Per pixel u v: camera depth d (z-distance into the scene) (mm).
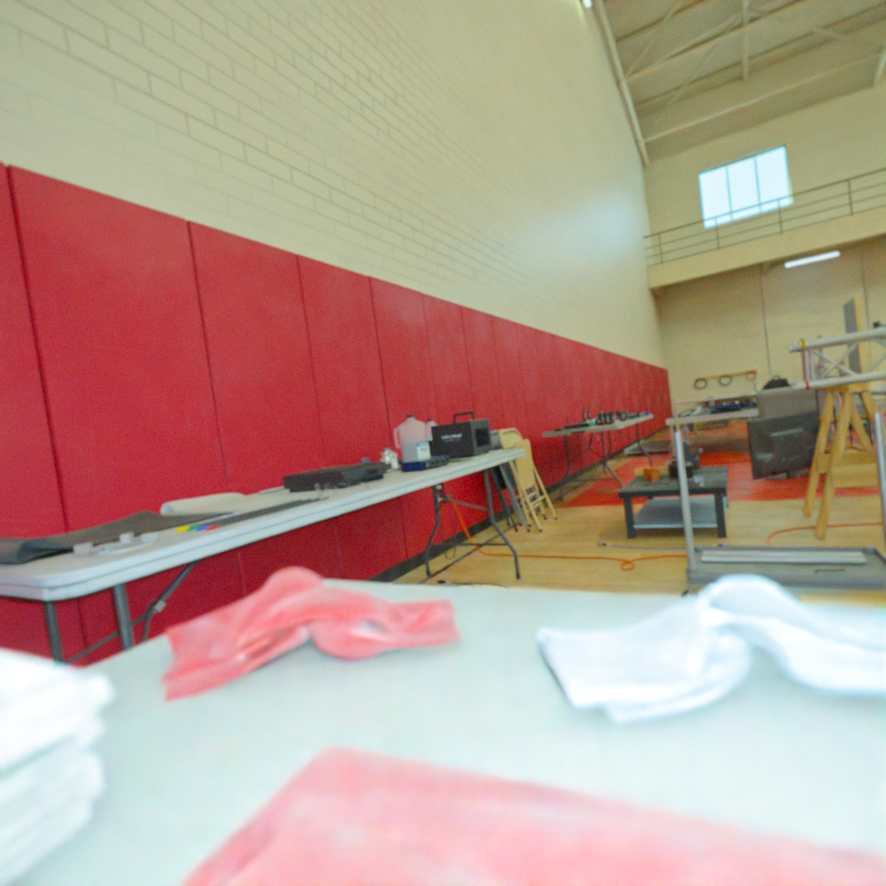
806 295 15483
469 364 4316
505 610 477
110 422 1804
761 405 6591
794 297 15634
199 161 2287
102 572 992
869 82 14295
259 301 2432
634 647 362
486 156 5235
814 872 178
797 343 3048
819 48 14747
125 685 422
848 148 14659
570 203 8104
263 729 327
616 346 10301
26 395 1598
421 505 3480
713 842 195
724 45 14562
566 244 7659
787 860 184
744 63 15000
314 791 258
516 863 197
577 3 10092
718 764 244
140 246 1956
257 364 2387
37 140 1742
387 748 290
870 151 14433
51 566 1051
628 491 3432
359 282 3114
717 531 3375
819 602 1779
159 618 1889
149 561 1073
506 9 6233
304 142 2893
